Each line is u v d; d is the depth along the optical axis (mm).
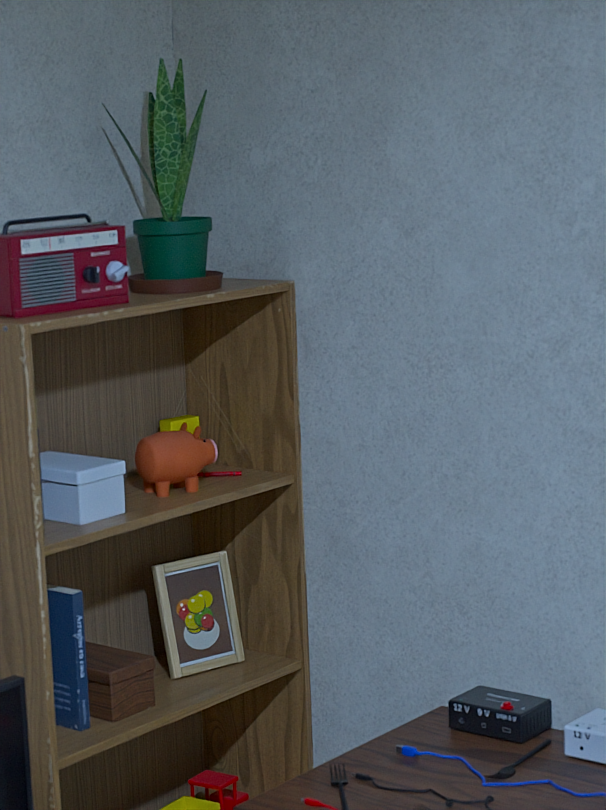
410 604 3342
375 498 3355
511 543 3186
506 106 3061
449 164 3148
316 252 3354
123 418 3447
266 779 3600
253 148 3409
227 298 3247
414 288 3232
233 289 3279
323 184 3321
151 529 3529
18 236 2949
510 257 3100
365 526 3379
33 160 3235
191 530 3618
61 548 2982
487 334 3152
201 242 3276
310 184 3339
